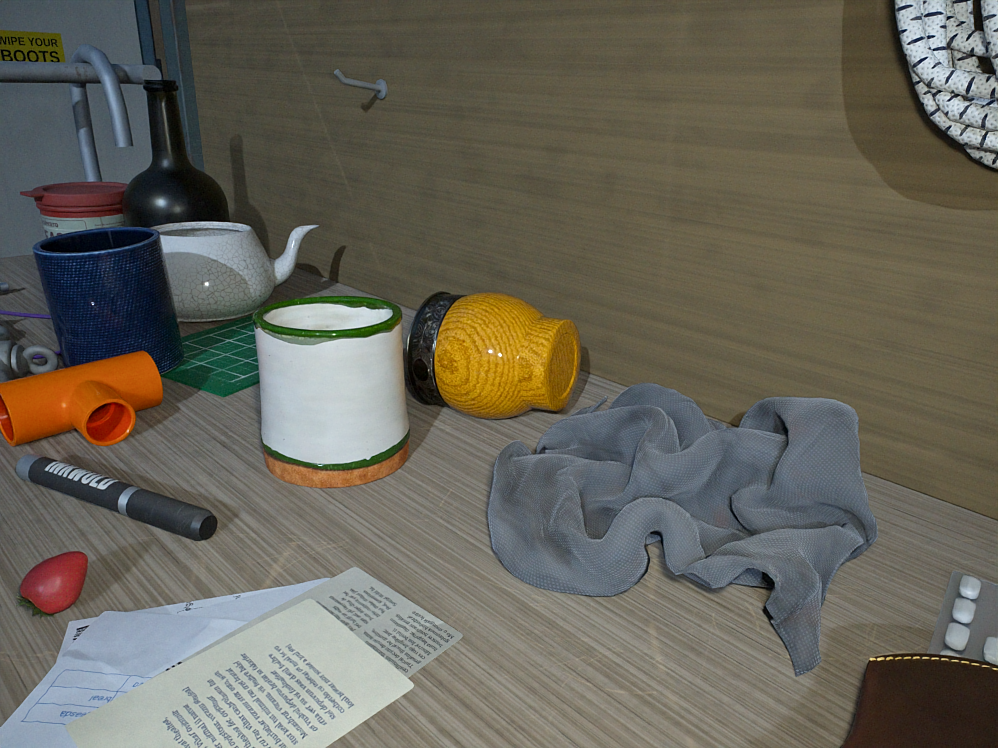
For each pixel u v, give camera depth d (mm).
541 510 394
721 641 341
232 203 1019
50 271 553
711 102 502
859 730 258
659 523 358
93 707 296
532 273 654
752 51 475
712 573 331
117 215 875
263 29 864
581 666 325
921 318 442
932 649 340
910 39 351
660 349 578
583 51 564
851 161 448
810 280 483
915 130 421
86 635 332
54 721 290
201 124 1028
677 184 534
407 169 741
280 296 824
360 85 720
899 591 377
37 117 1835
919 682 280
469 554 397
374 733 290
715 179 512
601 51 552
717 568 330
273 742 284
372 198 793
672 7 505
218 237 704
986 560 404
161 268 592
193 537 396
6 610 350
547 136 607
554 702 306
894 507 451
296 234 769
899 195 434
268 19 852
